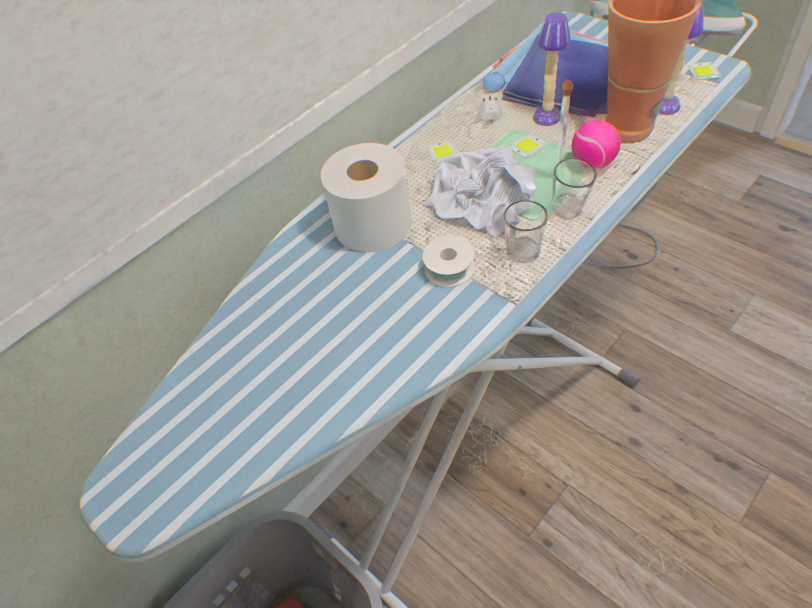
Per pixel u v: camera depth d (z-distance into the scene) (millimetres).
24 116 668
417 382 754
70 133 712
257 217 985
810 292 1814
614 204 900
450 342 785
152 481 712
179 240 894
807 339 1722
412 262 874
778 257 1904
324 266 887
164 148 809
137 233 830
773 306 1799
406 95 1110
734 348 1729
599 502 1511
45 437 884
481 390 1253
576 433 1626
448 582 1437
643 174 932
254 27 822
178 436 744
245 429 740
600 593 1389
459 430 1283
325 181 846
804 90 2373
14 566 953
